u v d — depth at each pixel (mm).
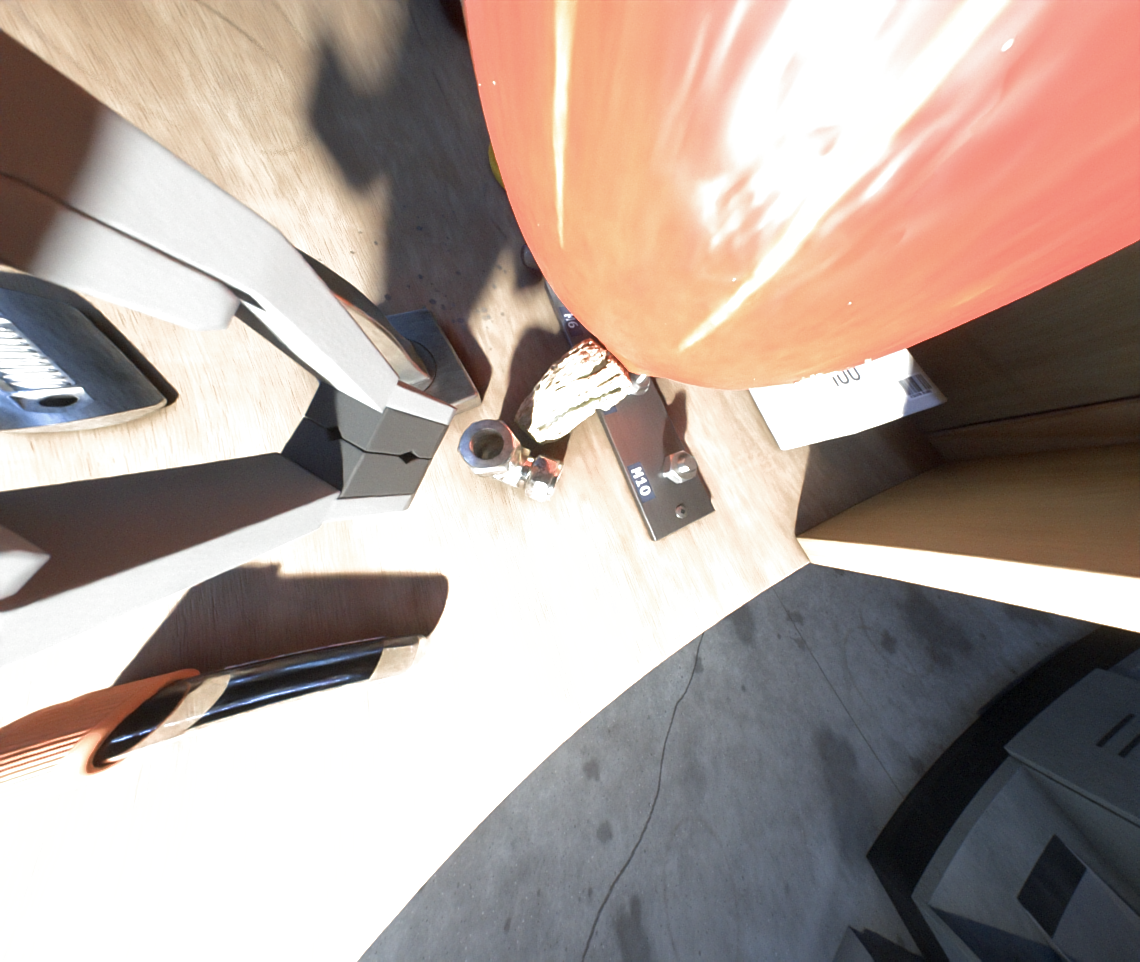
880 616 1198
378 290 148
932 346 214
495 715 111
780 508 175
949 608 1286
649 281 53
